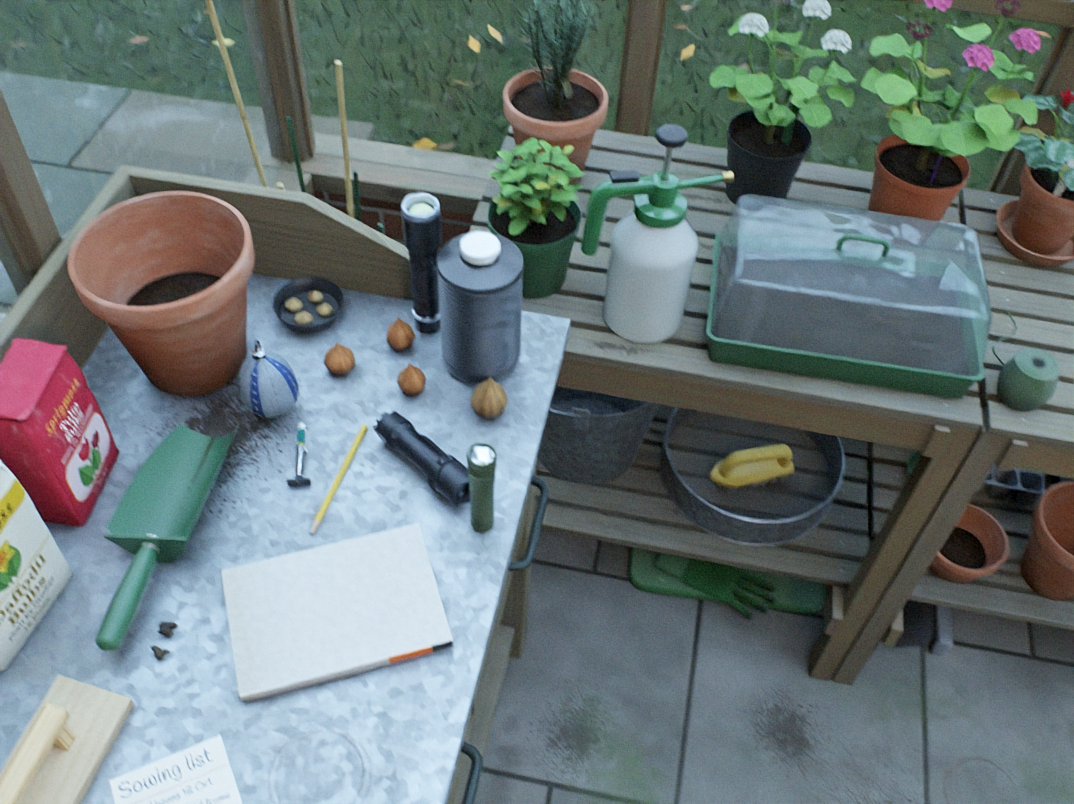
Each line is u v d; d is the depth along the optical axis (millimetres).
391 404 1209
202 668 984
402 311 1310
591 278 1479
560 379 1434
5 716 944
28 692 961
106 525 1086
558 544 2121
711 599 2035
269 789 911
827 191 1633
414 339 1279
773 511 1866
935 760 1843
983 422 1350
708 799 1786
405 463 1154
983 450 1366
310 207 1234
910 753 1851
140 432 1169
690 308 1446
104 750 917
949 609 1977
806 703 1909
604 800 1781
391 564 1049
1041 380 1290
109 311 1049
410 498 1123
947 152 1390
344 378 1233
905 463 1953
